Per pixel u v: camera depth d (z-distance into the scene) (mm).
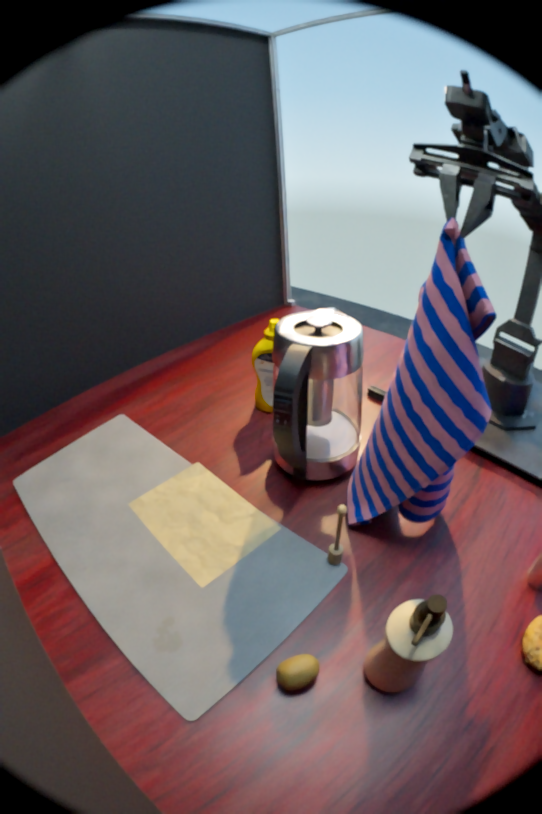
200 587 486
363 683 366
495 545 497
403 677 321
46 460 711
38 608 447
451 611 426
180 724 332
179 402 859
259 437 744
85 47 460
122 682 372
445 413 392
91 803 150
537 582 414
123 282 884
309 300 3641
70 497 627
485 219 327
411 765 268
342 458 602
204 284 1065
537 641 332
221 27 626
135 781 263
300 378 482
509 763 231
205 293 1081
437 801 220
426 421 410
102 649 407
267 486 640
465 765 249
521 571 451
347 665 388
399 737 301
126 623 438
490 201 318
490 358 742
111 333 922
